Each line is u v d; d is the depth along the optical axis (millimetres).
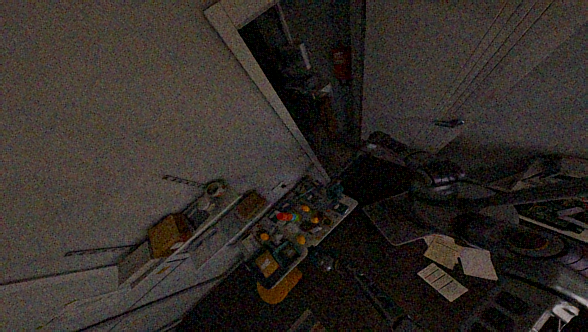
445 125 1034
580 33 561
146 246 715
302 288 1654
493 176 1407
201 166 733
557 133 861
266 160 1017
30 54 315
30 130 371
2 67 305
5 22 282
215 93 576
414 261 1456
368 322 1351
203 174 769
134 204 644
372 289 627
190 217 762
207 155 717
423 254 1456
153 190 658
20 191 422
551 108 783
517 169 1205
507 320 358
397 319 487
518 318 345
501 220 581
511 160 1165
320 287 1604
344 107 1717
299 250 1203
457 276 1311
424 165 610
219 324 1750
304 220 1334
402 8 686
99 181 520
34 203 454
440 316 1231
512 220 586
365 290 645
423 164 628
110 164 510
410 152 696
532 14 524
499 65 677
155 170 612
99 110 421
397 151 780
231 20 466
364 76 1103
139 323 1348
